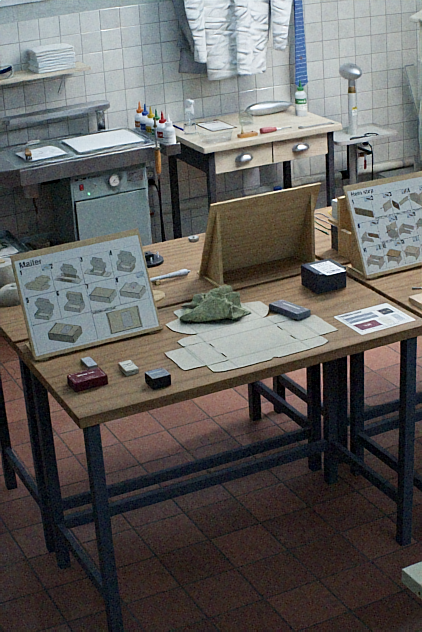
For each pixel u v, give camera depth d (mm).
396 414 4952
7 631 3719
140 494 4484
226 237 4103
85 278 3691
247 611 3762
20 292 3609
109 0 5858
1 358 5721
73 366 3566
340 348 3578
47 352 3628
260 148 5842
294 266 4242
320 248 4402
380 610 3715
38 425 3835
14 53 5726
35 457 3985
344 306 3874
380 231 4114
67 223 5720
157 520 4307
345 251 4284
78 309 3676
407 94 6862
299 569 3963
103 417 3284
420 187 4193
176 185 6224
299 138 5924
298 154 5953
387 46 6687
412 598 3762
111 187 5648
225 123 6093
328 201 6143
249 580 3923
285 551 4071
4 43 5685
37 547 4175
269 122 6077
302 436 4485
